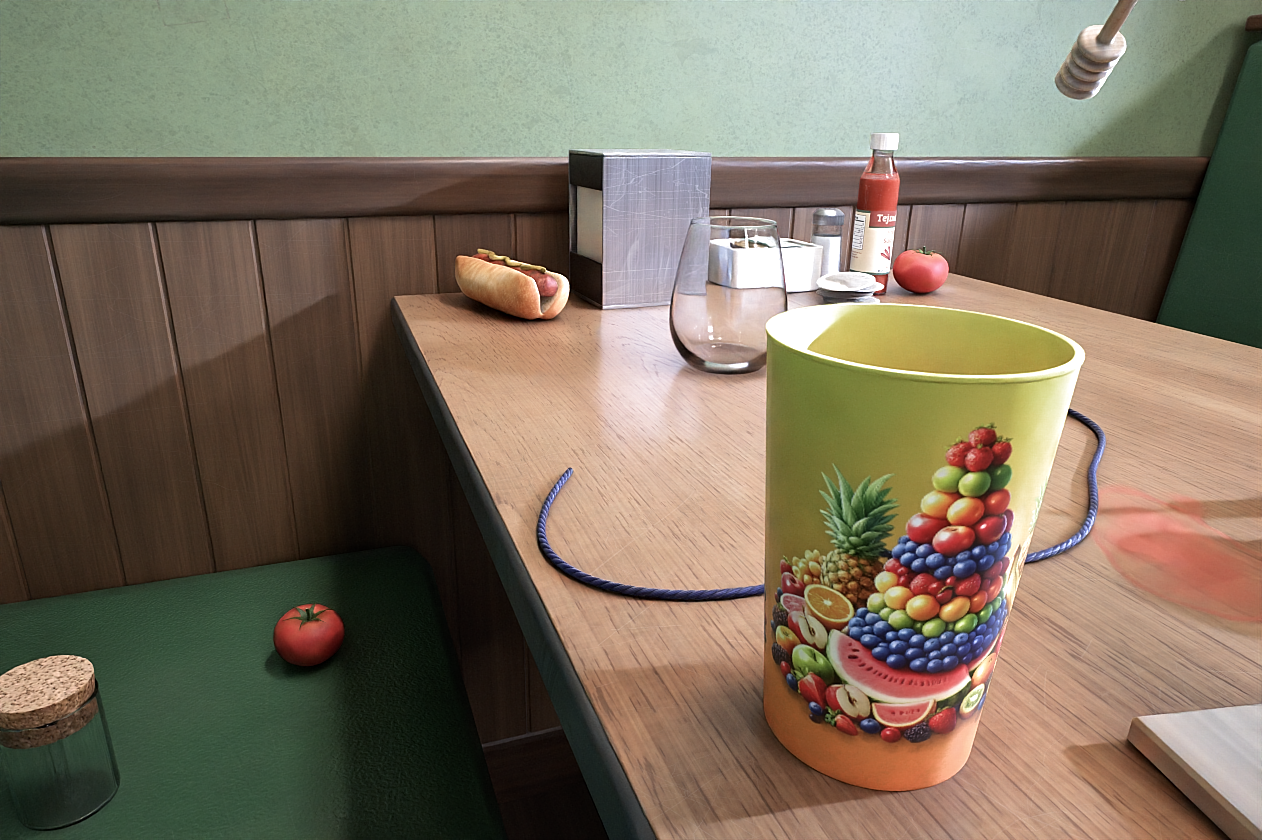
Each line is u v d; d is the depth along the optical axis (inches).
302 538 37.47
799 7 37.58
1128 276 49.77
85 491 33.72
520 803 46.25
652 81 36.39
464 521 39.98
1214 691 10.96
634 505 16.01
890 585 8.21
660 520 15.43
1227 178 46.86
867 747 9.05
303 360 34.97
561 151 36.02
